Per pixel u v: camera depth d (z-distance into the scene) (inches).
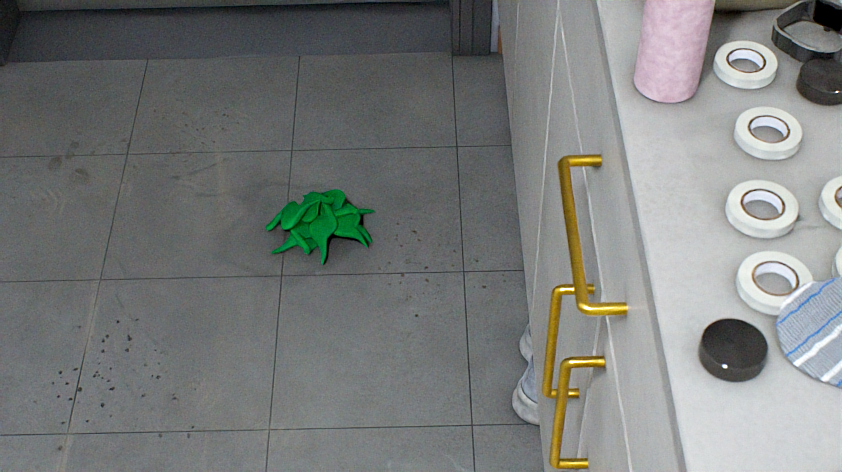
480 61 92.53
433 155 85.53
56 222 81.75
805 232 32.03
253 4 96.93
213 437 69.80
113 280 78.11
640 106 35.57
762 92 35.90
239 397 71.68
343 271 78.28
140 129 87.97
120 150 86.49
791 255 31.49
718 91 35.97
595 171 40.95
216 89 90.87
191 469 68.37
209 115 88.88
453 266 78.39
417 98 89.74
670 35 33.83
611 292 38.09
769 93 35.86
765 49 36.72
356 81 91.19
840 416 28.07
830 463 27.22
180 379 72.65
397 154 85.67
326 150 86.08
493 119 88.00
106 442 69.70
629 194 33.99
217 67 92.63
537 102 60.11
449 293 76.85
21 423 70.69
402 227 80.84
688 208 32.71
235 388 72.13
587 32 42.09
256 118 88.55
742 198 32.44
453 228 80.69
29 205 82.89
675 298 30.58
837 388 28.61
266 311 76.12
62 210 82.51
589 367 39.89
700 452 27.48
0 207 82.81
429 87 90.56
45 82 91.81
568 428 50.24
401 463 68.38
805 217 32.40
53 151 86.55
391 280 77.68
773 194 32.53
